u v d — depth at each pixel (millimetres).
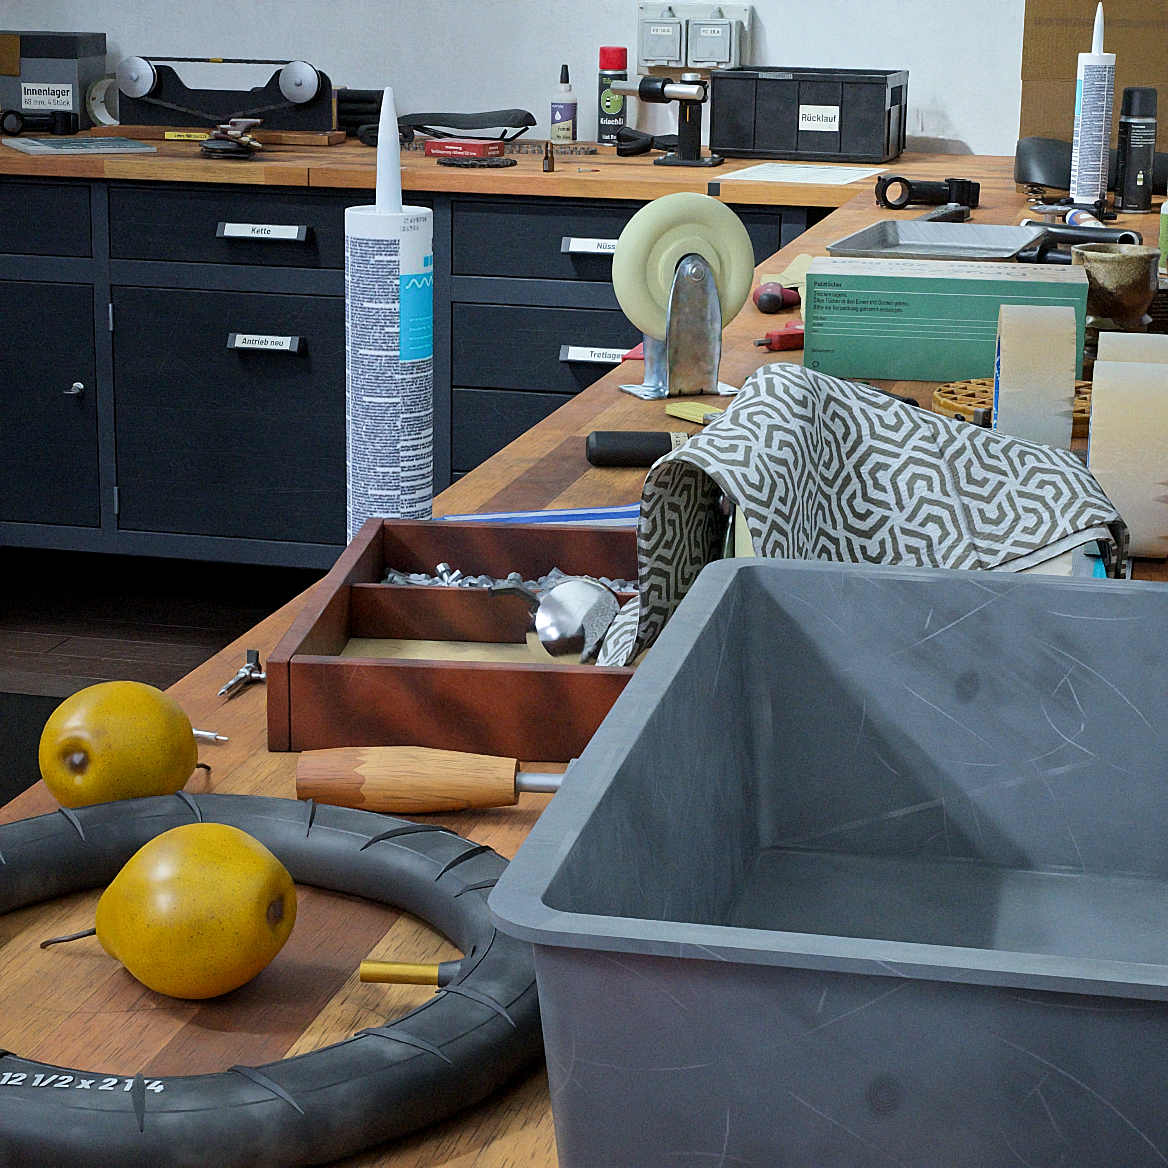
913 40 4532
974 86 4526
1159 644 1030
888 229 3202
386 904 1022
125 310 4259
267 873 914
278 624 1432
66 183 4229
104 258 4245
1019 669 1042
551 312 4095
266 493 4279
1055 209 3443
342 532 4265
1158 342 1690
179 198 4192
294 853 1034
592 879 754
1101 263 2304
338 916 1013
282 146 4469
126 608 4726
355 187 4086
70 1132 782
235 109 4592
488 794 1116
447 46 4727
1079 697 1039
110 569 5008
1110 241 3196
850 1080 678
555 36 4676
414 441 1496
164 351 4261
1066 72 3823
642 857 829
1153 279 2314
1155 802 1040
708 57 4526
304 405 4227
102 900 941
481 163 4142
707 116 4646
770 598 1057
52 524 4389
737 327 2525
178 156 4248
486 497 1758
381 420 1487
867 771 1060
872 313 2233
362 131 4476
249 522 4299
